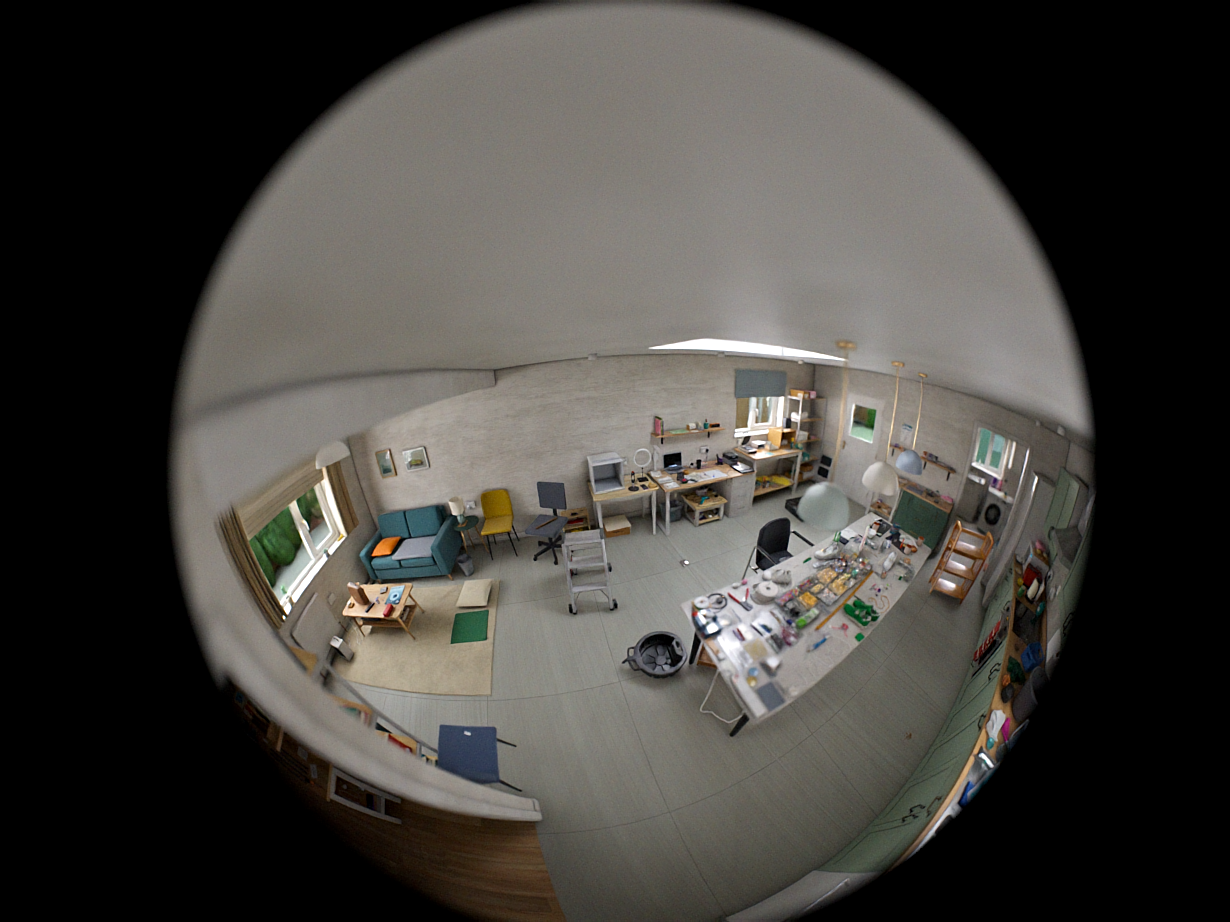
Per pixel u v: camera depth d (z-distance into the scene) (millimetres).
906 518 2681
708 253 267
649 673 1821
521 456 3573
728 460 4243
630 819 768
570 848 512
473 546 3623
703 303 558
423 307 301
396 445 2911
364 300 180
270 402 203
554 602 2764
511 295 380
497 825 565
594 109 52
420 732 1081
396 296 219
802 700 1417
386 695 1258
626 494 3527
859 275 219
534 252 236
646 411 3897
